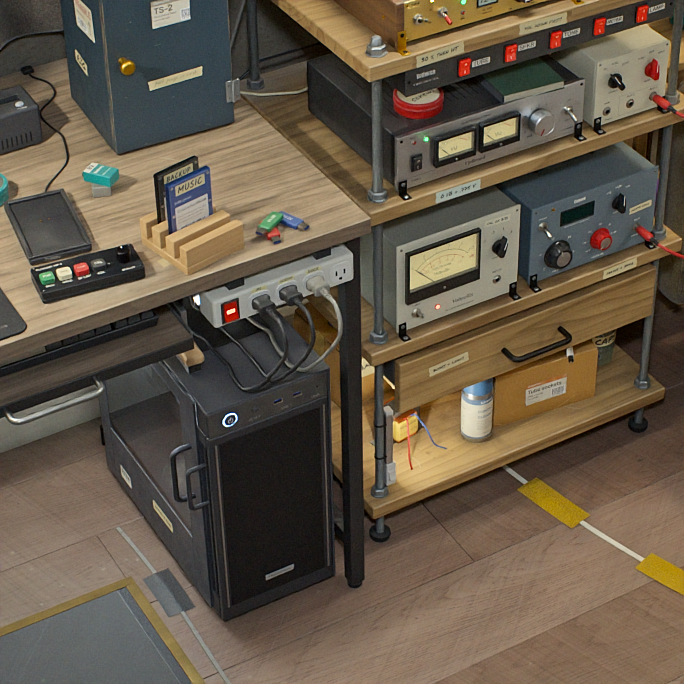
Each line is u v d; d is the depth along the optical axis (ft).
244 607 9.664
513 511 10.371
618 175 9.659
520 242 9.628
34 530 10.301
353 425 9.205
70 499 10.499
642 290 10.104
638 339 11.584
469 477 10.201
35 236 8.235
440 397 9.718
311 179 8.633
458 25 8.501
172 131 8.872
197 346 9.010
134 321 8.239
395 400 9.616
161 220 8.146
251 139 8.920
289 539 9.551
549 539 10.191
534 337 9.848
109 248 8.110
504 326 9.678
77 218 8.315
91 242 8.167
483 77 9.034
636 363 10.871
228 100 8.919
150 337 8.247
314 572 9.802
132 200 8.519
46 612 9.798
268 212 8.422
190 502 9.123
